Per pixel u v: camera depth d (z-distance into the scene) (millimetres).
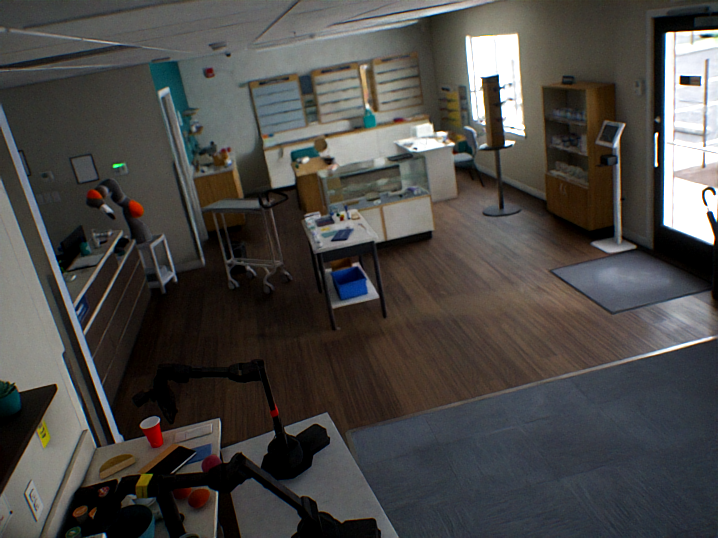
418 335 4944
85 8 1025
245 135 10684
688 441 3297
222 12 1658
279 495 1865
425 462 3498
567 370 4120
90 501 1760
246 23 2431
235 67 10307
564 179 6509
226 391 4628
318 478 2284
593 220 6168
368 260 6780
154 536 2026
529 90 7508
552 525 2924
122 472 2386
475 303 5314
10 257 2221
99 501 1783
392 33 10593
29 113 6701
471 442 3594
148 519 2000
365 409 4095
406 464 3510
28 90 6629
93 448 2548
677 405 3590
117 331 5080
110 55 3138
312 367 4749
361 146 10730
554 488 3144
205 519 2061
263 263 7298
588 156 5939
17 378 2068
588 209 6121
